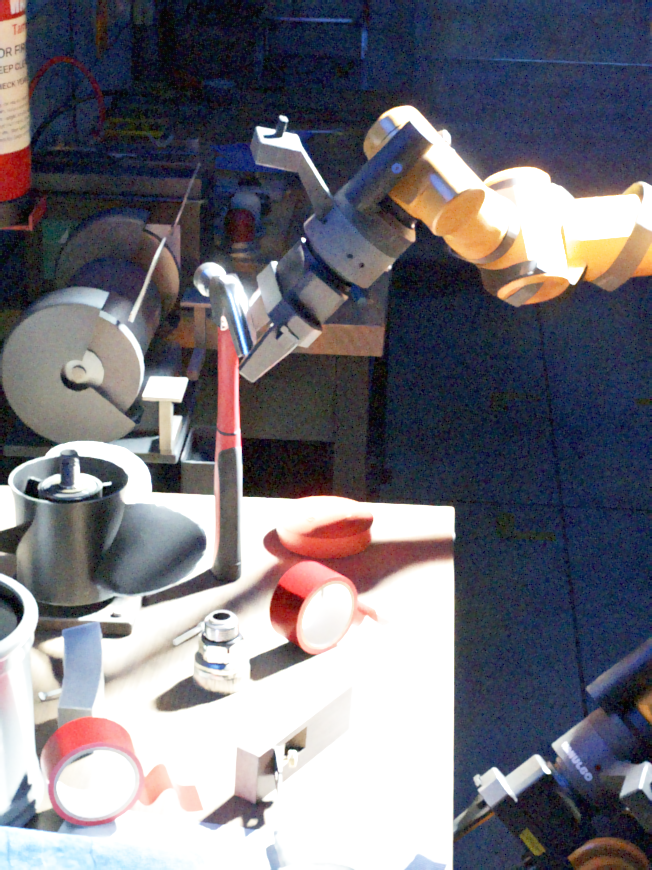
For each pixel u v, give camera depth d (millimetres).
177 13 4948
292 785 1680
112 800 1629
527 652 3727
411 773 1702
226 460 1974
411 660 1886
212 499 2217
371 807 1652
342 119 3900
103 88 3898
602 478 4493
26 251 2789
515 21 6086
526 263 2027
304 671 1861
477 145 6232
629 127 6179
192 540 1872
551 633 3800
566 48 6110
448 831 1622
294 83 4588
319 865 1492
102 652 1734
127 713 1783
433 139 1809
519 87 6144
